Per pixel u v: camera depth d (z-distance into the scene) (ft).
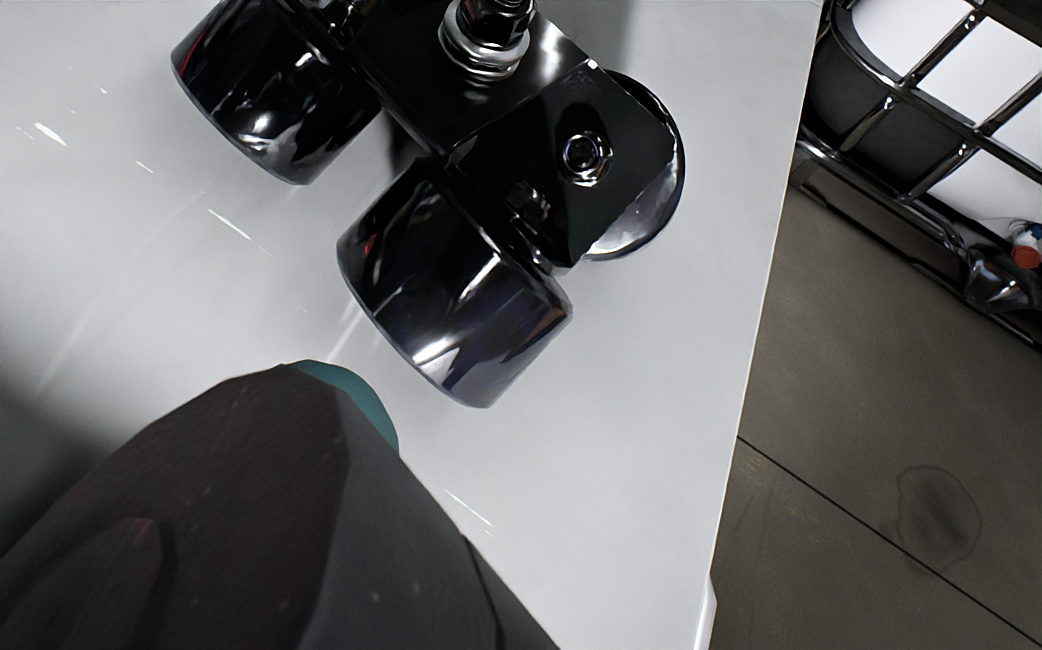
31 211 0.742
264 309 0.743
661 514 0.722
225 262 0.764
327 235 0.817
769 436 4.193
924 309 5.168
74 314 0.690
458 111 0.699
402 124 0.698
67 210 0.753
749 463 4.053
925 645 3.689
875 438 4.380
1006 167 4.857
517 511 0.687
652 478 0.742
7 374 0.643
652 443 0.766
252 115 0.716
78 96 0.843
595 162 0.761
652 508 0.723
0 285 0.688
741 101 1.179
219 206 0.803
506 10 0.702
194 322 0.716
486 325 0.622
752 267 0.960
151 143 0.830
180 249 0.759
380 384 0.727
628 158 0.779
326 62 0.726
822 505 4.014
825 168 5.345
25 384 0.642
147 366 0.678
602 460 0.740
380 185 0.879
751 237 0.993
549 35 0.811
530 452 0.725
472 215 0.646
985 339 5.147
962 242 5.219
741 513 3.860
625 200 0.769
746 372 0.854
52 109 0.823
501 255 0.625
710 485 0.755
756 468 4.045
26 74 0.842
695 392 0.819
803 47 1.332
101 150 0.807
